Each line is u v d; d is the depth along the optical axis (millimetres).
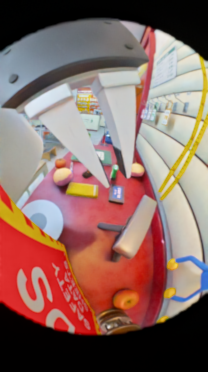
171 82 182
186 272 61
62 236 250
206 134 104
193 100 112
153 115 367
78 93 4722
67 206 340
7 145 63
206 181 111
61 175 362
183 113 177
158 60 178
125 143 69
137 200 403
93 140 3414
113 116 55
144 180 483
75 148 62
